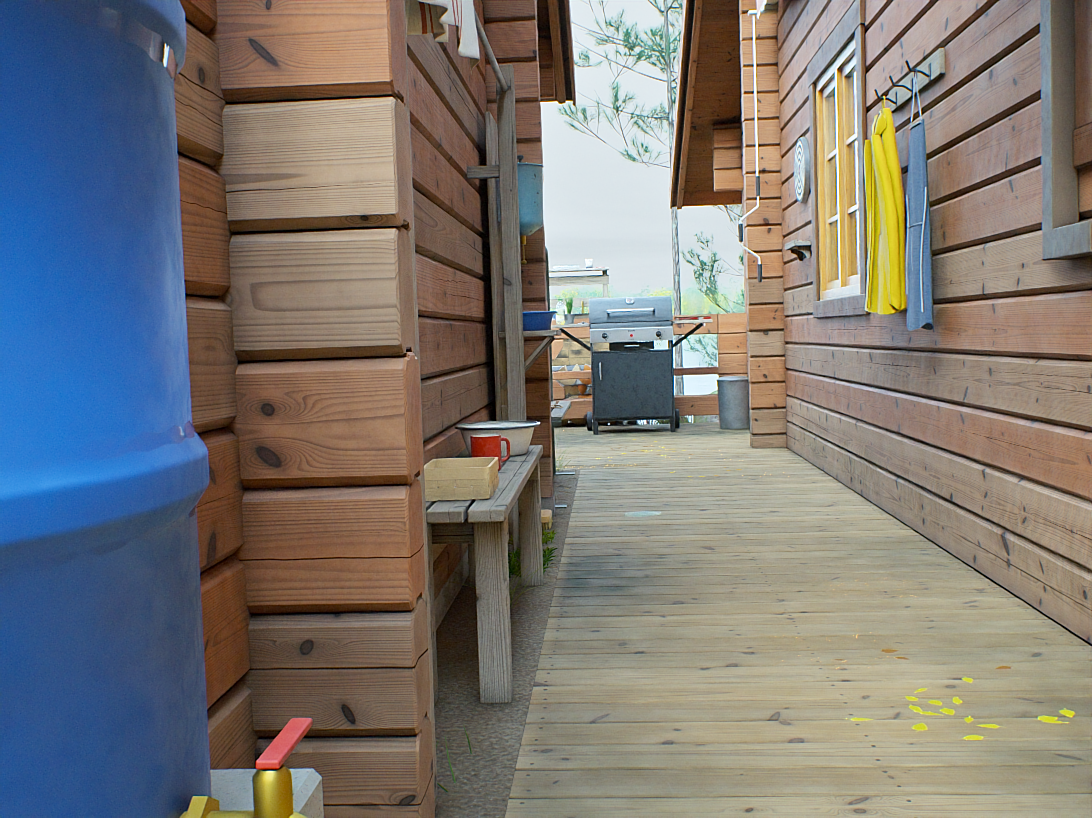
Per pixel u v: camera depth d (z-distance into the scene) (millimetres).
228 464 1415
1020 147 2991
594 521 4632
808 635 2805
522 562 3460
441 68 3402
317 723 1472
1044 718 2165
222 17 1424
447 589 3196
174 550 740
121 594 673
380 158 1423
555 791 1901
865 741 2087
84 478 632
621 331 8448
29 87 611
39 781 614
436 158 3244
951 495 3702
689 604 3165
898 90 4137
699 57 8346
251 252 1440
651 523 4527
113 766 663
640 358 8511
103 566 658
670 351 8596
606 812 1811
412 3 2342
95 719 649
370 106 1420
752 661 2604
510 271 3949
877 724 2167
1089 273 2586
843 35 5031
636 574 3582
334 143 1425
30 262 611
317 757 1475
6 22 598
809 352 6265
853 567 3573
